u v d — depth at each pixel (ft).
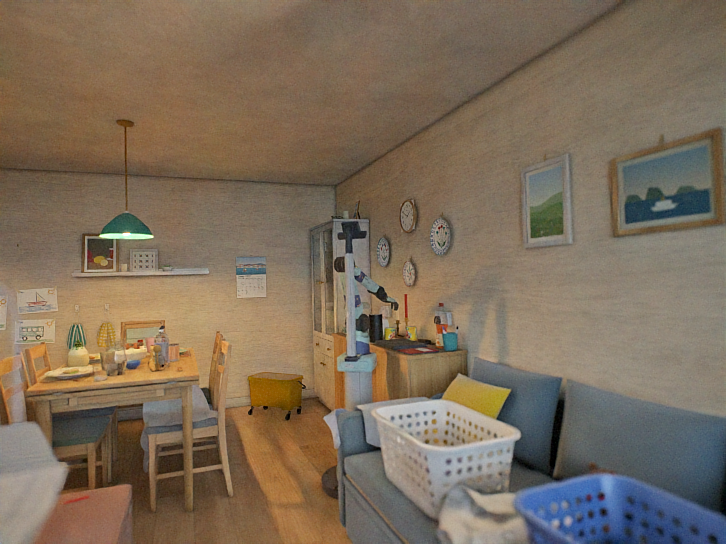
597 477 4.089
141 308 14.363
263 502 8.586
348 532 6.982
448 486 5.410
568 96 6.780
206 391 11.156
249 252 15.620
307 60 7.239
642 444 4.750
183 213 14.890
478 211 8.855
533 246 7.417
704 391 5.089
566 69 6.806
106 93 8.275
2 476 2.790
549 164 7.070
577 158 6.647
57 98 8.436
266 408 14.889
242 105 8.998
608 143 6.166
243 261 15.523
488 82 8.234
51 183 13.583
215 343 11.651
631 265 5.883
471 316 9.125
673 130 5.358
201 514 8.198
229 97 8.596
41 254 13.442
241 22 6.138
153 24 6.131
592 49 6.377
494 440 5.063
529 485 5.840
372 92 8.539
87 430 8.327
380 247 13.041
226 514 8.175
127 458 10.964
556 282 7.057
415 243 11.226
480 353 8.872
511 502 4.759
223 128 10.298
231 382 15.285
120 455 11.171
